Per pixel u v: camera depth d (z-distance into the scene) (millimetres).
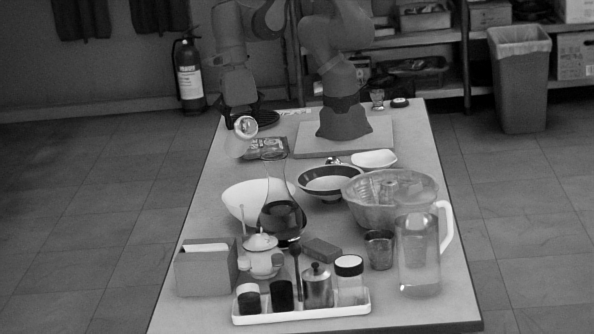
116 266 4329
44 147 5949
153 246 4482
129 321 3861
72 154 5778
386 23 5916
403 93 5392
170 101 6399
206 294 2349
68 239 4651
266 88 6361
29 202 5140
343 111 3173
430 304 2205
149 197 5036
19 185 5389
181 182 5184
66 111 6450
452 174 4910
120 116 6375
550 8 5669
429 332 2131
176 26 6203
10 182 5447
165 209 4868
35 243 4647
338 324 2165
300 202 2812
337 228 2625
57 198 5152
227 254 2337
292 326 2177
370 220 2526
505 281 3853
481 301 3729
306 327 2167
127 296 4057
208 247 2389
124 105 6420
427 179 2636
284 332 2157
